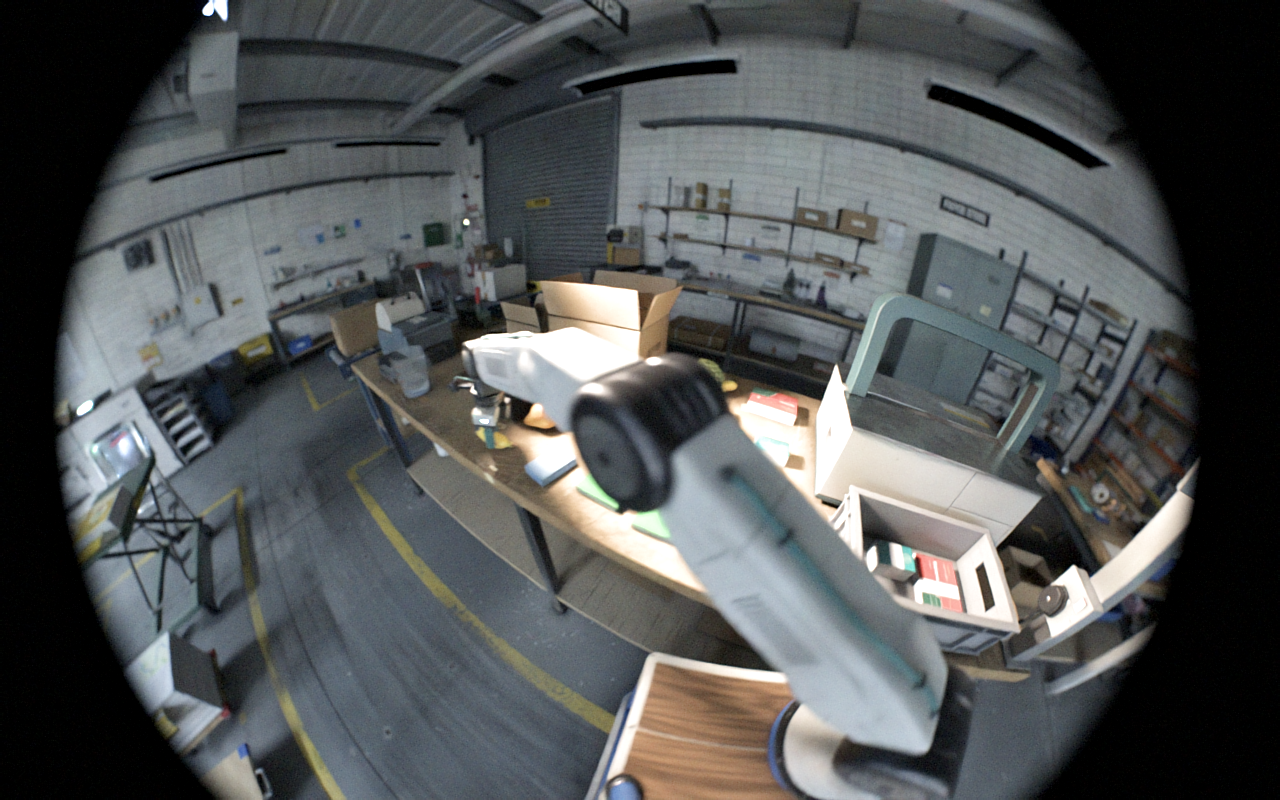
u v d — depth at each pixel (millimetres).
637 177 3156
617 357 278
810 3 1025
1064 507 451
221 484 1157
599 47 2247
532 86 2669
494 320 1556
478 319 1393
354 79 1647
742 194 2722
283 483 1373
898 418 484
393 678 703
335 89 1667
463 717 658
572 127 3099
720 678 333
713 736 259
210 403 1578
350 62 1344
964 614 221
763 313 3240
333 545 1129
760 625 178
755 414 861
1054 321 1145
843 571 164
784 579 154
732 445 210
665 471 190
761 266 3006
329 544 1126
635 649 974
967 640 216
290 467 1511
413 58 1693
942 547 385
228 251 1784
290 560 959
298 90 1295
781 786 180
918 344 2086
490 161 3910
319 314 3427
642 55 2274
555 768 560
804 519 185
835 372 709
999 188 1225
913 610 147
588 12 1413
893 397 559
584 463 255
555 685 827
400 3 873
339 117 2316
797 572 157
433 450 1585
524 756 582
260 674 438
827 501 553
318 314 3411
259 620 625
